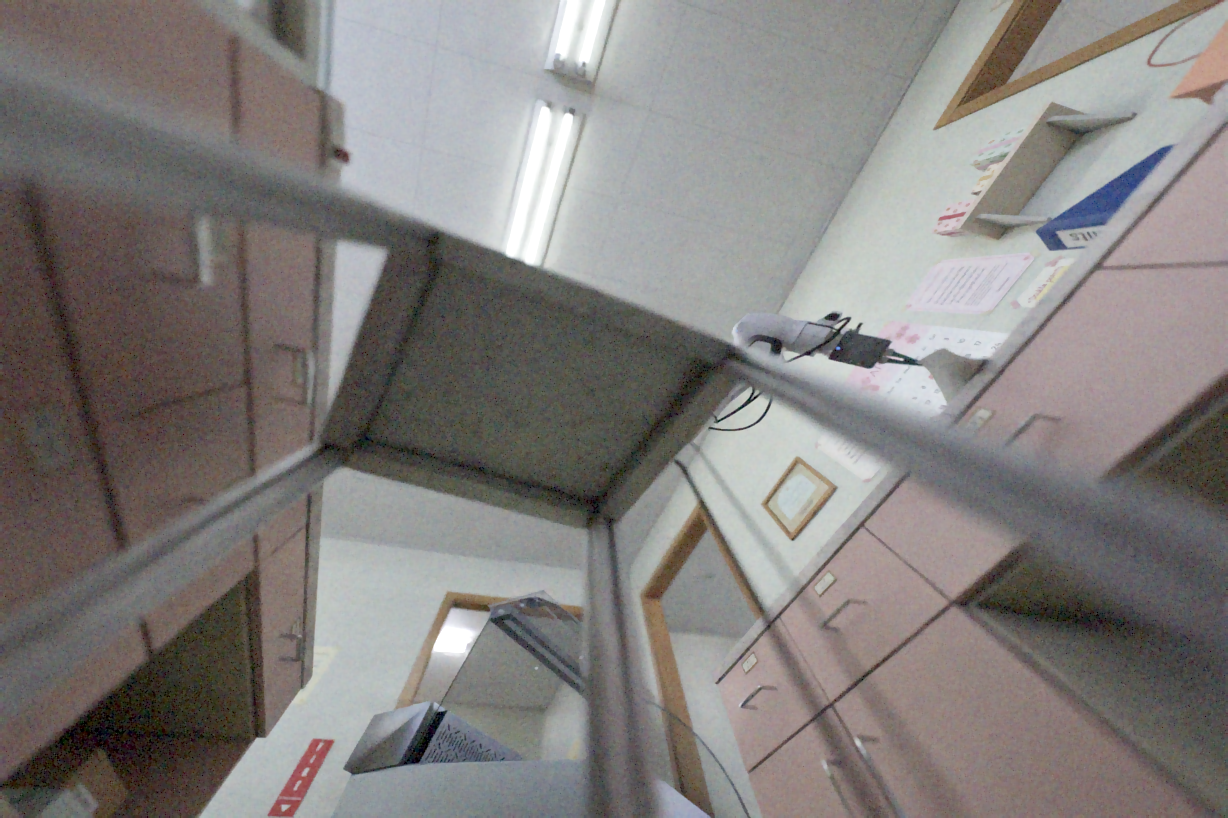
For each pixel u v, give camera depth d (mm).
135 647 407
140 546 271
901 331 1268
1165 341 424
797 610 784
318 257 479
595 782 256
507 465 526
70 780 554
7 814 374
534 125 1666
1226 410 389
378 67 1571
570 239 1899
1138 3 1565
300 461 413
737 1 1518
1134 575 108
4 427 248
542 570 2883
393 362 442
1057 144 959
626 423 502
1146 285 453
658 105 1663
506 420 493
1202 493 442
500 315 430
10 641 204
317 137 415
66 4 215
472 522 2741
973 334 1040
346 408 437
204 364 374
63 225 244
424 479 487
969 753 467
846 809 542
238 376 419
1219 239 411
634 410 493
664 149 1739
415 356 449
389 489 2577
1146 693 434
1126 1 1561
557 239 1897
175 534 289
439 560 2754
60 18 214
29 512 277
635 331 407
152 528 379
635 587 2732
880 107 1696
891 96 1679
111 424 310
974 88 1318
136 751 742
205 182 147
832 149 1763
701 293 2046
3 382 241
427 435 499
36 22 207
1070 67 1020
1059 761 399
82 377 281
